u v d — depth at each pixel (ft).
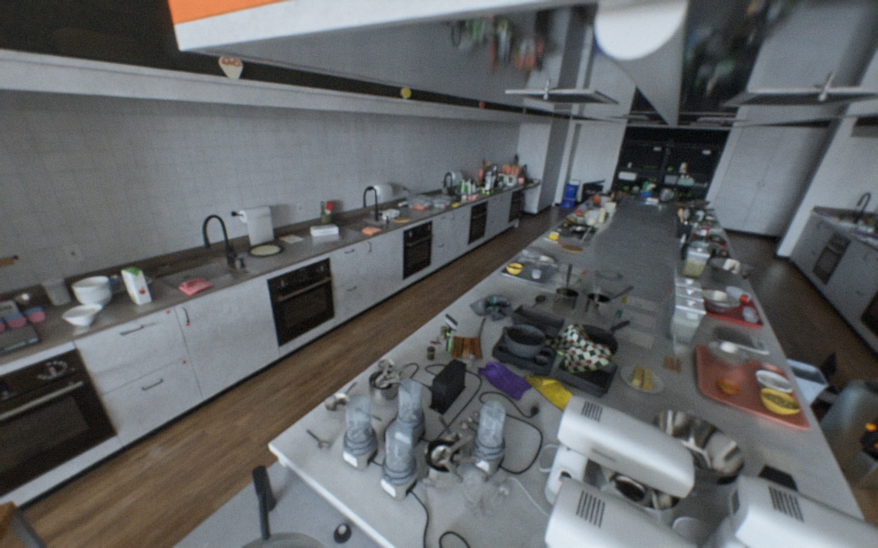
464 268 16.669
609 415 3.018
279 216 10.686
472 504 3.294
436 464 3.293
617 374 5.135
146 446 7.170
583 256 9.815
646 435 2.846
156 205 7.970
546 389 4.715
